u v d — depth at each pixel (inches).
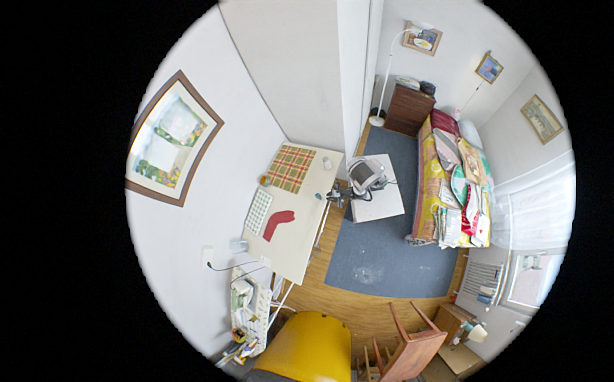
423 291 40.83
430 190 41.60
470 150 43.77
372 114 81.38
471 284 29.85
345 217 56.00
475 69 22.11
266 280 37.45
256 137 24.79
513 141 23.50
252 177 27.41
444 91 45.27
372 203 27.16
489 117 39.13
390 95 64.49
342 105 20.85
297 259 23.97
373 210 26.60
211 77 6.44
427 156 49.32
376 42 27.02
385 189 28.31
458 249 47.42
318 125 28.33
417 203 52.12
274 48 9.27
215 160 14.83
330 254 49.98
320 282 44.76
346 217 56.00
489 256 28.74
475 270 31.85
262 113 23.47
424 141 54.74
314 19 5.57
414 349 11.01
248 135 21.96
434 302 37.15
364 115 57.56
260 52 9.33
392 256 49.15
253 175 27.64
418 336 15.22
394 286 43.43
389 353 22.36
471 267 35.40
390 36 28.45
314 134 32.45
